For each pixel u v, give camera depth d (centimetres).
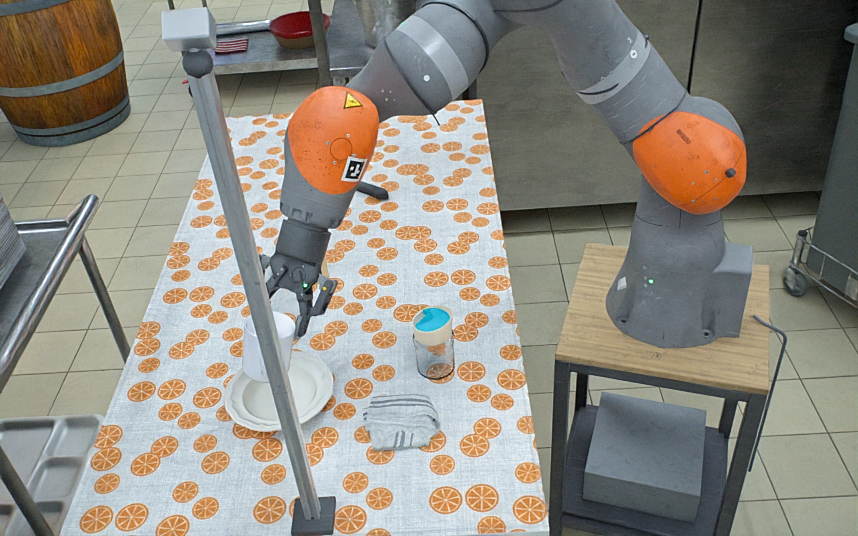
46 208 336.1
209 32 72.1
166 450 130.7
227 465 127.5
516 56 251.7
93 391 249.7
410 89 118.7
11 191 349.1
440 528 115.7
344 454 127.5
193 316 156.7
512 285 275.4
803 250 278.9
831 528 195.1
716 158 129.2
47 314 281.0
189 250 174.1
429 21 117.5
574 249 288.6
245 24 424.5
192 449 130.5
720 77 256.4
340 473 124.7
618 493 183.5
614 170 277.1
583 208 308.2
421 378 139.3
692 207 134.3
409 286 159.2
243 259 88.3
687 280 148.2
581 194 282.9
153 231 316.9
